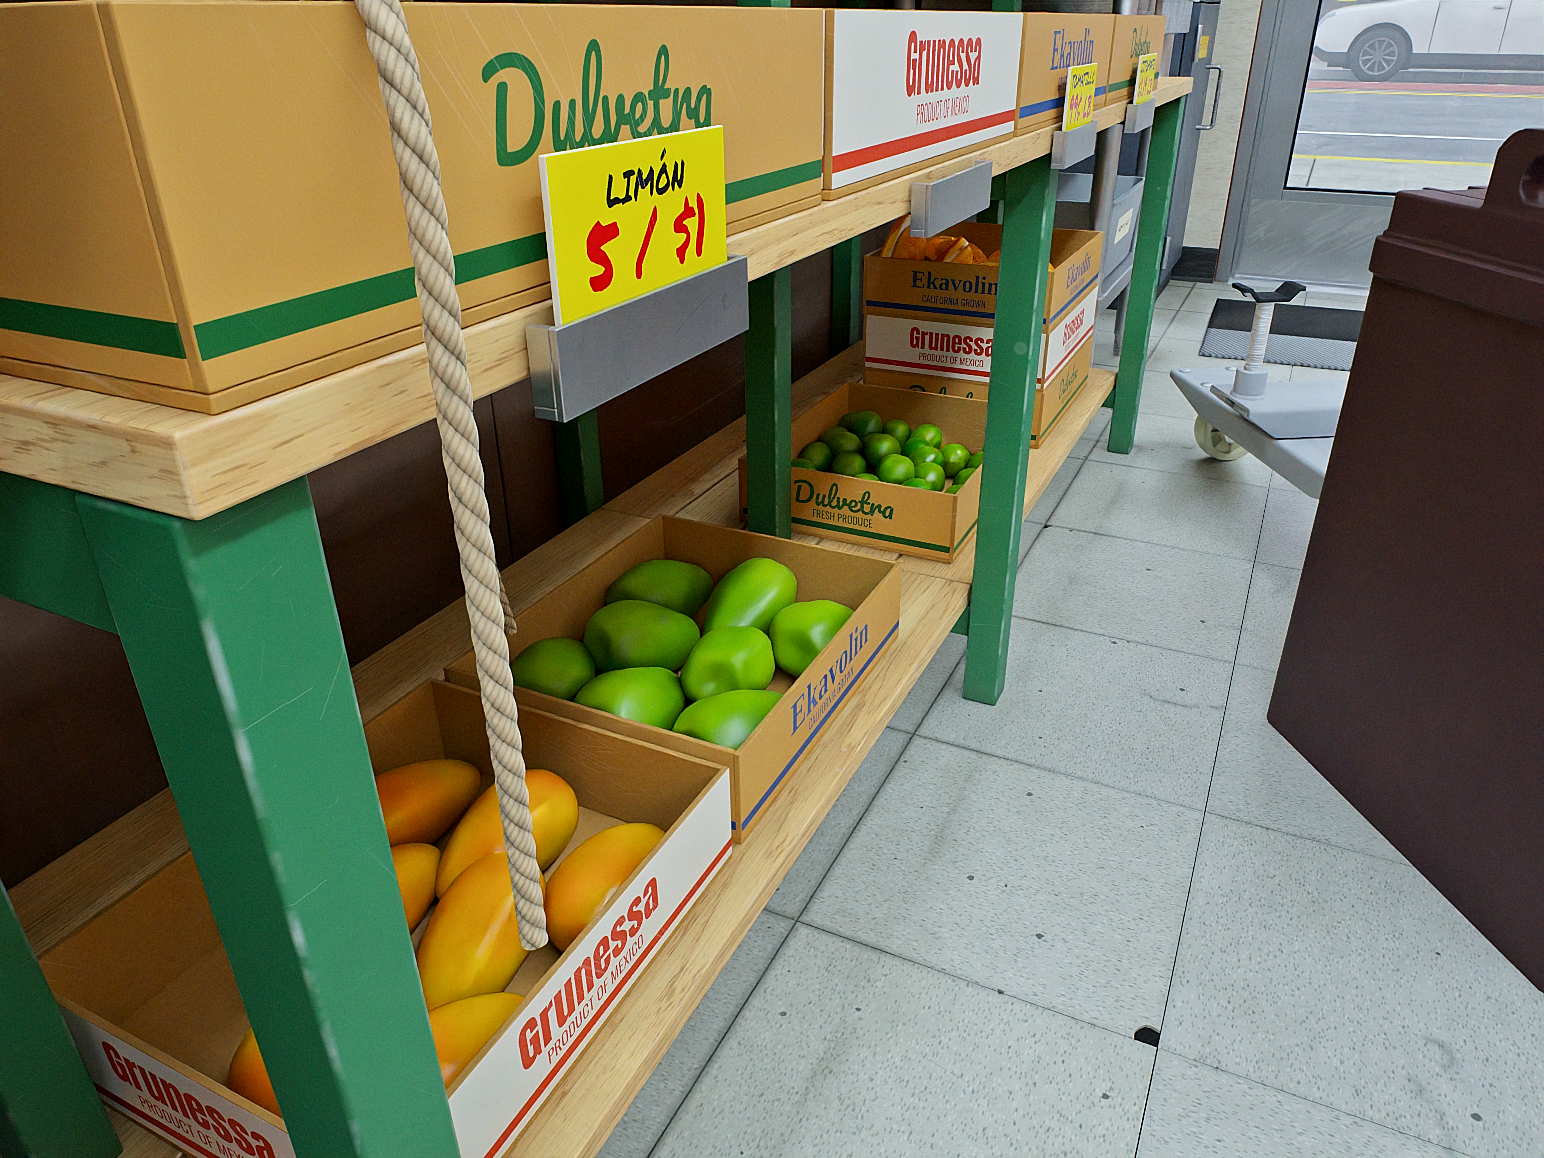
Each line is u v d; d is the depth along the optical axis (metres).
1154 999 0.857
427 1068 0.378
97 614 0.293
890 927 0.928
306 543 0.284
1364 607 1.023
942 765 1.129
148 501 0.249
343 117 0.260
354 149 0.265
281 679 0.285
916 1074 0.798
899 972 0.884
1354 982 0.870
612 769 0.816
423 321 0.275
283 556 0.278
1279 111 2.999
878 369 1.622
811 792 0.873
